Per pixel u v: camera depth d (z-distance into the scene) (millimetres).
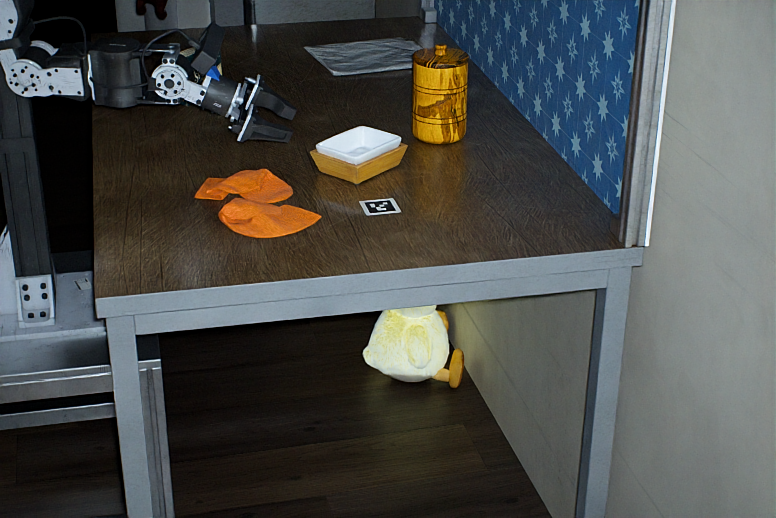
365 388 2838
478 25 2386
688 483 1811
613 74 1748
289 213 1779
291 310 1631
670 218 1780
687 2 1661
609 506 2124
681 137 1720
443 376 2833
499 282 1682
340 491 2493
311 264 1640
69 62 1816
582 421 2208
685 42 1679
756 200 1539
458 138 2039
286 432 2678
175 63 1823
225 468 2559
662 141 1779
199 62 1778
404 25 2672
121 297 1557
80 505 2445
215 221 1759
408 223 1758
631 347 1963
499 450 2624
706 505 1761
